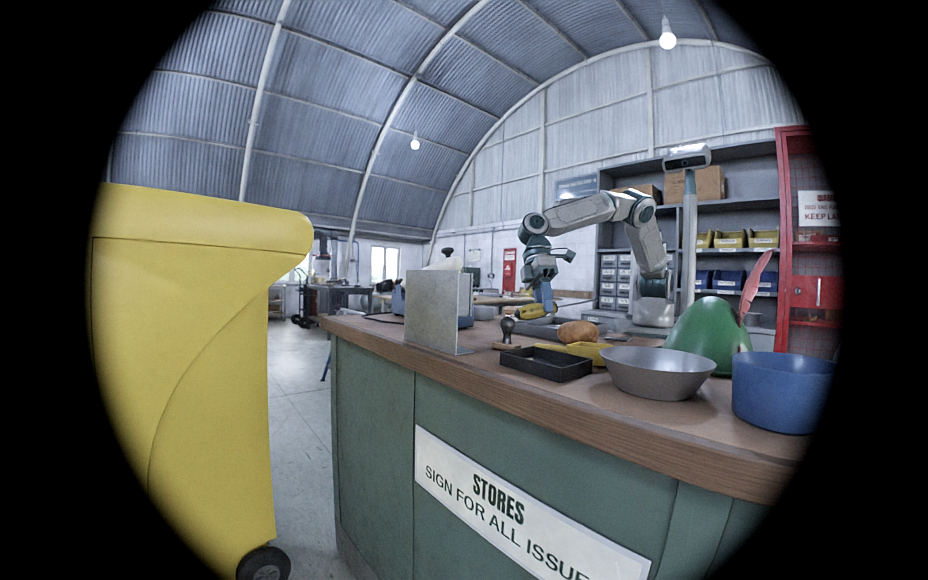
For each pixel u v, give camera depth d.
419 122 7.008
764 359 0.399
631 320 1.351
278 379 3.229
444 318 0.677
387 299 3.460
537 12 4.721
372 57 5.196
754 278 0.649
